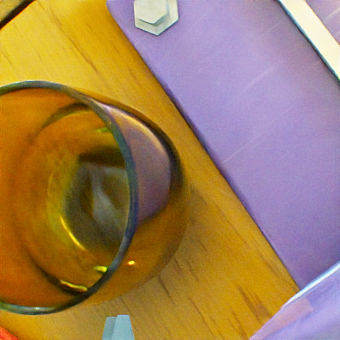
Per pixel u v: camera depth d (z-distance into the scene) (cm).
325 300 11.4
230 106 30.1
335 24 29.1
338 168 28.8
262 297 30.8
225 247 31.3
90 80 33.4
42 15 34.2
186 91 30.7
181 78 30.7
